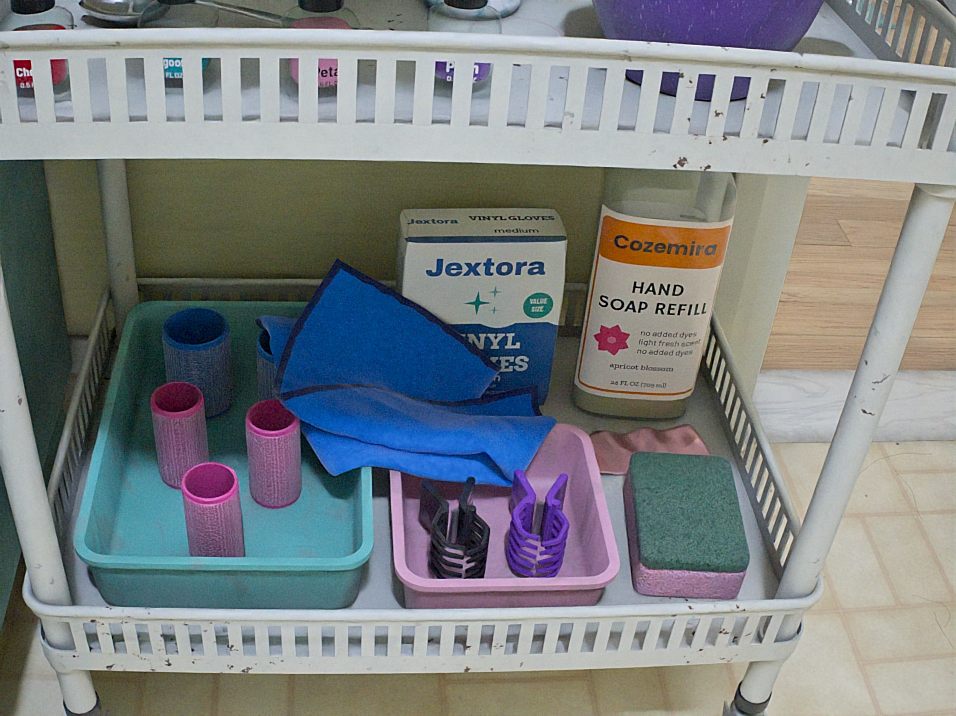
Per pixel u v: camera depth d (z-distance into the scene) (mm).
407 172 811
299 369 716
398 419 694
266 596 637
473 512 665
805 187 827
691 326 756
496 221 742
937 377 1095
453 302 745
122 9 527
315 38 402
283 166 800
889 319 511
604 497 678
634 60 419
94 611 579
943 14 484
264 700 759
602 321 757
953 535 925
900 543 914
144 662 609
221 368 752
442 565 684
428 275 731
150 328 797
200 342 780
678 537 674
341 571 626
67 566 663
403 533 645
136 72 480
